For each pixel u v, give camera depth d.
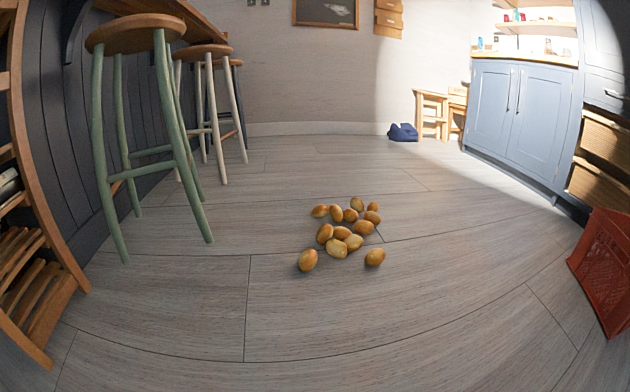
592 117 0.405
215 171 1.148
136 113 0.787
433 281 0.477
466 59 1.768
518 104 0.943
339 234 0.604
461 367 0.264
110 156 0.628
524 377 0.182
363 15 1.528
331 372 0.301
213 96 0.851
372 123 2.011
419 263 0.540
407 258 0.561
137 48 0.445
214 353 0.319
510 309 0.346
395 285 0.479
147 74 0.824
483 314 0.359
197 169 1.184
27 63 0.148
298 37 1.583
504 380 0.201
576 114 0.515
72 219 0.417
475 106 1.390
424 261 0.545
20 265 0.160
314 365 0.315
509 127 1.088
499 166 1.275
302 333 0.376
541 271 0.418
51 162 0.327
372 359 0.319
